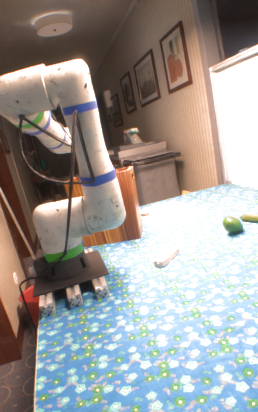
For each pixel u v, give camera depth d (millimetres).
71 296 907
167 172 2889
